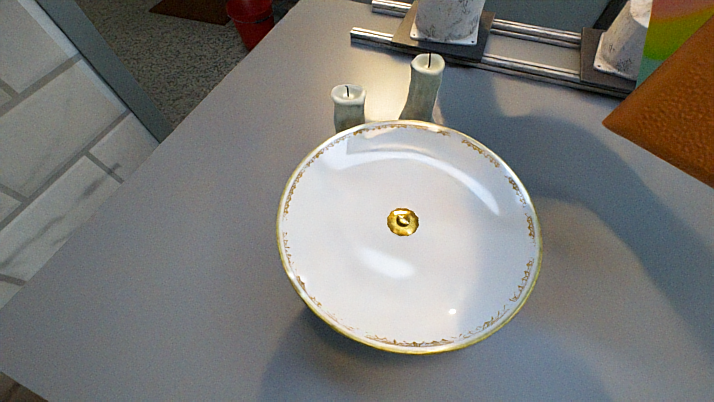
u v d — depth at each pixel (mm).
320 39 636
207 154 477
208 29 2170
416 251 288
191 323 345
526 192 292
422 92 422
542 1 1077
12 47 443
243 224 410
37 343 338
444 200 317
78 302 361
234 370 319
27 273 549
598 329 331
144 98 648
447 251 288
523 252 268
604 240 385
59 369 324
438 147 341
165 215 421
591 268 367
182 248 394
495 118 503
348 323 239
